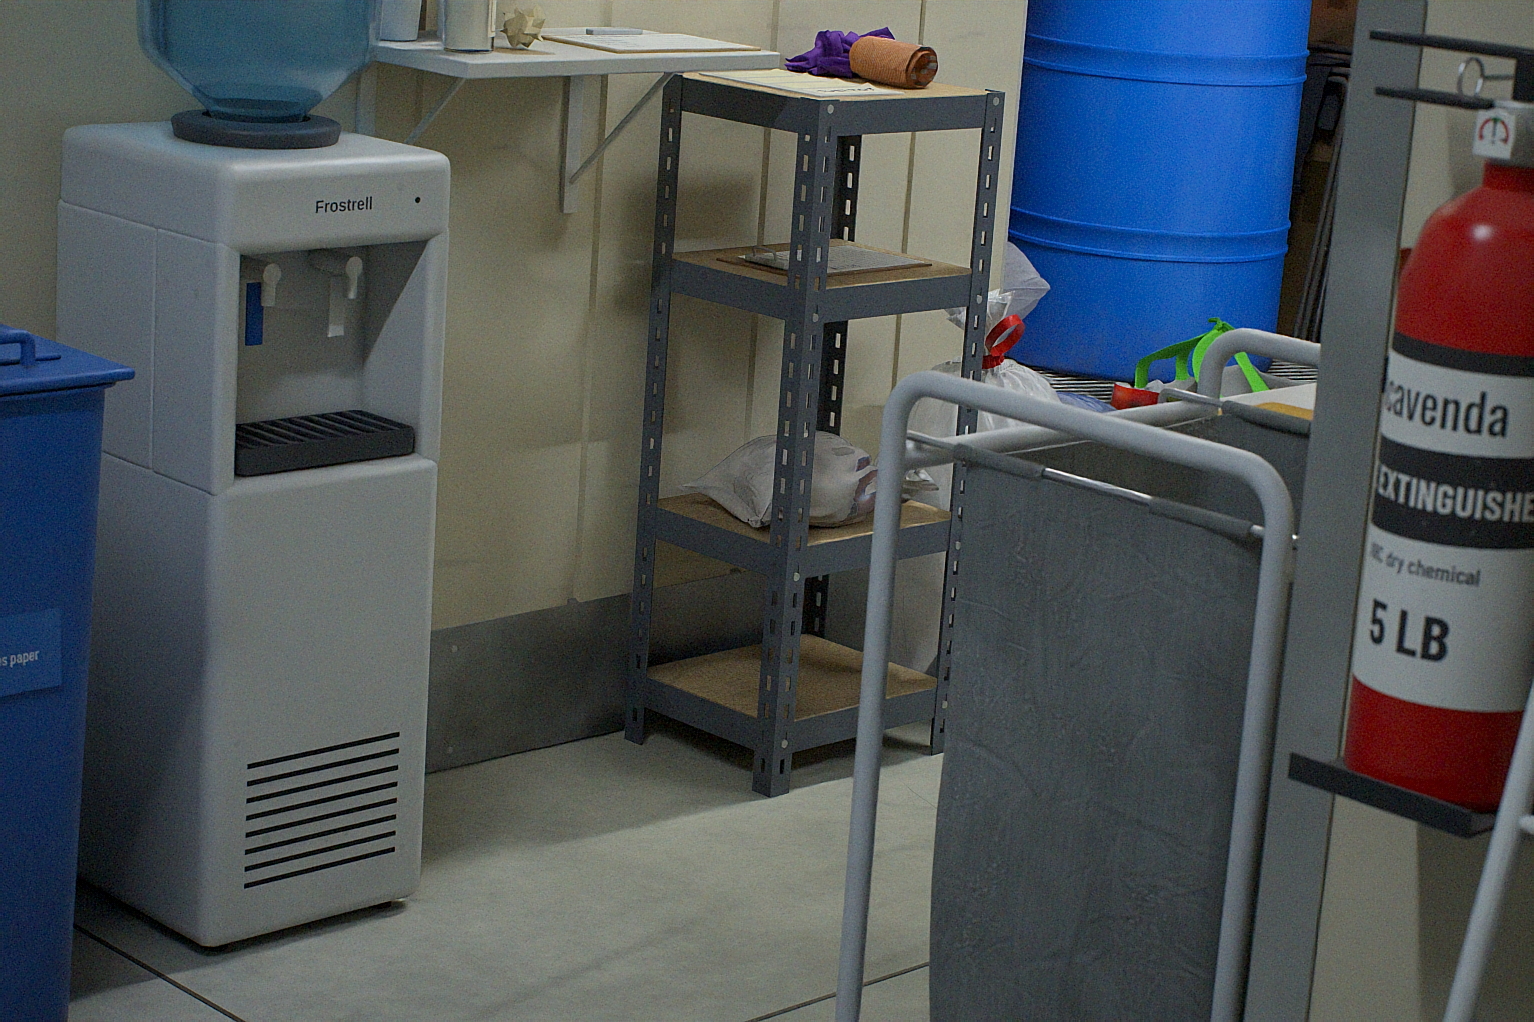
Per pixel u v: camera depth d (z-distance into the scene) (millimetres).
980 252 4152
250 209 3247
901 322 4545
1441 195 2077
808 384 3974
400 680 3535
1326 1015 2230
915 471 4238
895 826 4022
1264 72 5898
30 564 2940
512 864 3795
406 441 3474
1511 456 1926
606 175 4078
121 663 3473
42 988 3074
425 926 3581
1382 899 2182
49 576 2958
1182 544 2374
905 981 3519
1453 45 1956
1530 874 2091
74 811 3053
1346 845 2199
